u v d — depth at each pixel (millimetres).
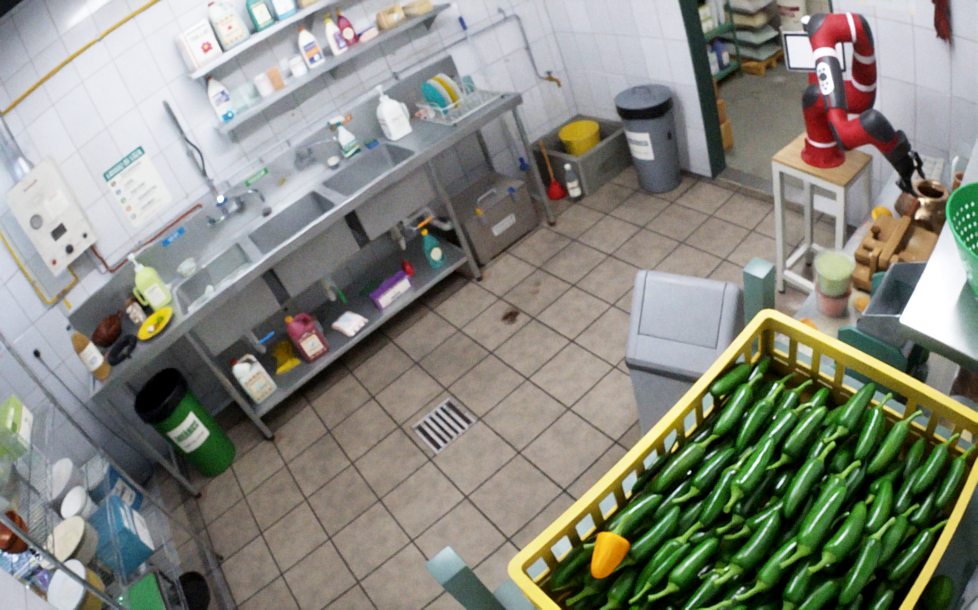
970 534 455
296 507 2662
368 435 2886
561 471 2366
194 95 2702
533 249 3610
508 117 3935
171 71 2572
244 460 3032
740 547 539
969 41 1550
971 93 1691
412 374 3124
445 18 3380
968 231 653
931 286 676
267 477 2878
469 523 2315
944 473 527
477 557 2179
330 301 3562
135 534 1895
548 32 3852
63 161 2373
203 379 3309
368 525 2460
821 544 455
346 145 3225
